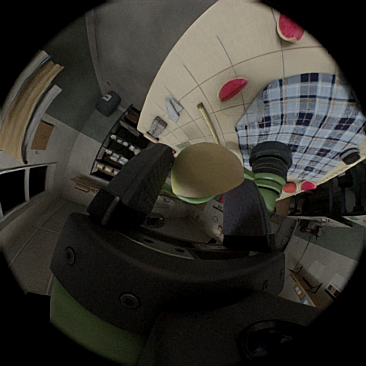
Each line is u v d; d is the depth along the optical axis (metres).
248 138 0.195
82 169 0.923
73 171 0.760
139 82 0.502
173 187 0.063
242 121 0.144
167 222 2.807
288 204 0.627
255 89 0.057
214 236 2.817
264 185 0.151
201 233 2.974
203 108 0.175
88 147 0.915
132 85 0.542
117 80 0.400
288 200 0.641
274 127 0.098
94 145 1.005
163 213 3.042
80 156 0.826
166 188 0.214
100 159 1.129
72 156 0.678
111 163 1.411
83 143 0.801
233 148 0.293
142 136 1.425
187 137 0.395
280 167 0.118
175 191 0.060
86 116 0.591
